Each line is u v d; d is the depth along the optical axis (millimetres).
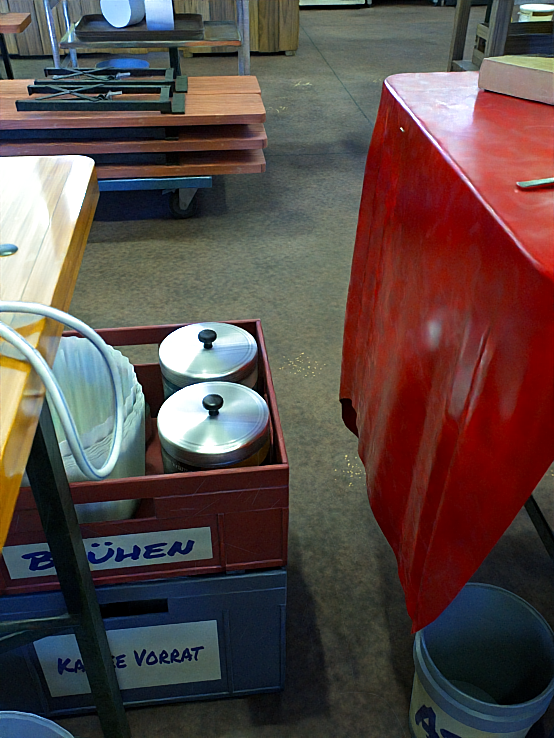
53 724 697
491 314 475
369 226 843
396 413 702
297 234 2206
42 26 4071
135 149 2093
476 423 491
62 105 2015
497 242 467
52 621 616
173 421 753
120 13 2550
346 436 1415
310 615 1075
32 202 510
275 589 831
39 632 657
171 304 1847
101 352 407
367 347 875
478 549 513
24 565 757
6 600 789
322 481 1310
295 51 4415
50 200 514
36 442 512
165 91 2147
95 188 575
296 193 2487
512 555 1171
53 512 558
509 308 443
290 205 2398
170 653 888
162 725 939
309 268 2017
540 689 840
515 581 1128
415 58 4247
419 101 702
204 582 809
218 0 4086
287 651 1026
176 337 889
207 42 2460
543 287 410
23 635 657
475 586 875
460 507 532
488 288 478
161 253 2094
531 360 428
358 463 1351
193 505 733
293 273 1992
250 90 2300
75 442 350
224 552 784
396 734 930
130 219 2298
